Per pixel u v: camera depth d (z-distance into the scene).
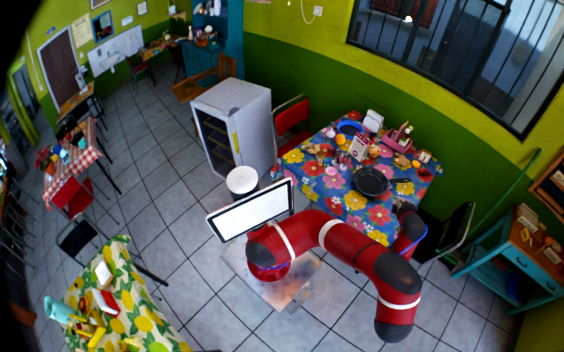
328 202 1.235
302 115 1.723
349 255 0.566
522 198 1.357
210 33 1.994
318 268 1.028
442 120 1.456
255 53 2.117
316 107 2.119
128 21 1.959
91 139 1.081
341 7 1.303
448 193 1.795
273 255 0.662
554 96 0.877
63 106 1.210
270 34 1.828
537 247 1.202
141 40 2.530
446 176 1.713
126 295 0.635
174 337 0.671
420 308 1.629
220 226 0.545
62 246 0.543
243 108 1.392
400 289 0.450
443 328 1.537
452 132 1.462
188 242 1.577
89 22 1.136
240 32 1.971
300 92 2.115
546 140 1.026
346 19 1.365
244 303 1.420
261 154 1.918
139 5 1.922
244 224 0.614
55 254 0.862
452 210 1.869
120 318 0.554
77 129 1.055
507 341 1.467
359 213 1.186
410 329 0.484
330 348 1.348
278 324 1.386
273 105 2.502
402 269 0.478
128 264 0.766
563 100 0.815
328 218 0.717
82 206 0.990
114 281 0.642
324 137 1.488
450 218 1.524
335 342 1.381
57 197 0.681
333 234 0.641
